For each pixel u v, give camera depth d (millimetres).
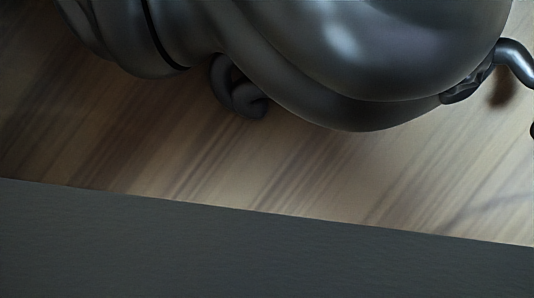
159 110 412
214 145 409
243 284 69
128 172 414
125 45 339
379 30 308
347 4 305
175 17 336
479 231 394
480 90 394
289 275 70
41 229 72
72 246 70
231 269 70
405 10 307
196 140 410
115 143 415
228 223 76
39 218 73
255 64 329
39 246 69
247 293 68
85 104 416
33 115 420
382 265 73
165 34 339
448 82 326
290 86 328
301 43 309
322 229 77
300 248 74
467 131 395
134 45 338
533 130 347
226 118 408
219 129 409
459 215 395
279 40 312
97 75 416
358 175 401
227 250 72
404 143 398
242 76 407
